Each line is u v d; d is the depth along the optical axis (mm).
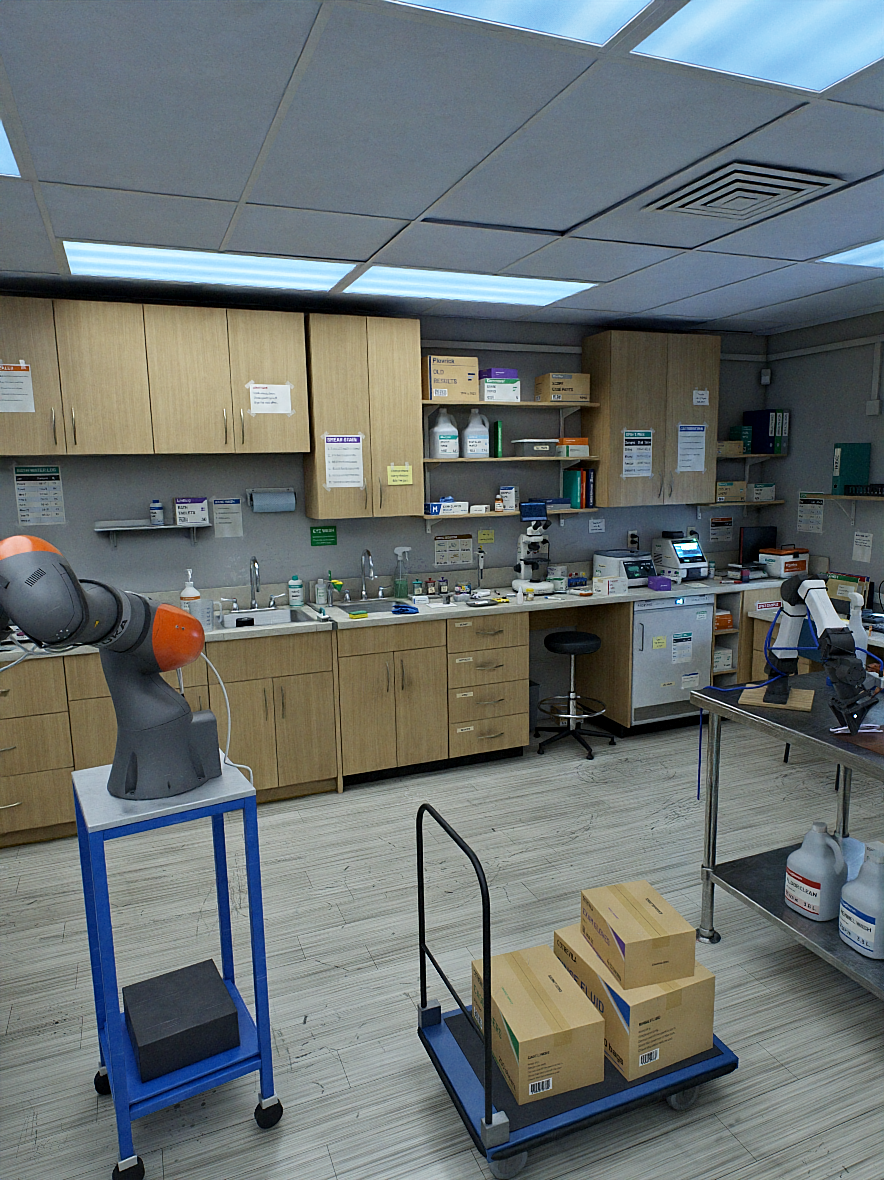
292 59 1689
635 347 4711
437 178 2401
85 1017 2442
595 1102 1886
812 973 2587
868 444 4759
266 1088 1996
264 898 3101
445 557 4795
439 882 3197
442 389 4377
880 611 4819
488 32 1587
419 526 4705
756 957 2676
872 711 2431
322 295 3992
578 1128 1831
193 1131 2013
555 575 4949
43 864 3404
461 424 4712
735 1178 1853
